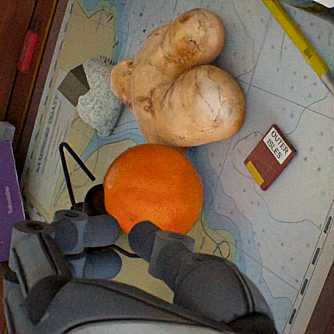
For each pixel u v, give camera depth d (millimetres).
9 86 599
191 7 399
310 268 301
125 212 327
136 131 428
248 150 344
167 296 381
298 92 322
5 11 568
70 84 425
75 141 491
